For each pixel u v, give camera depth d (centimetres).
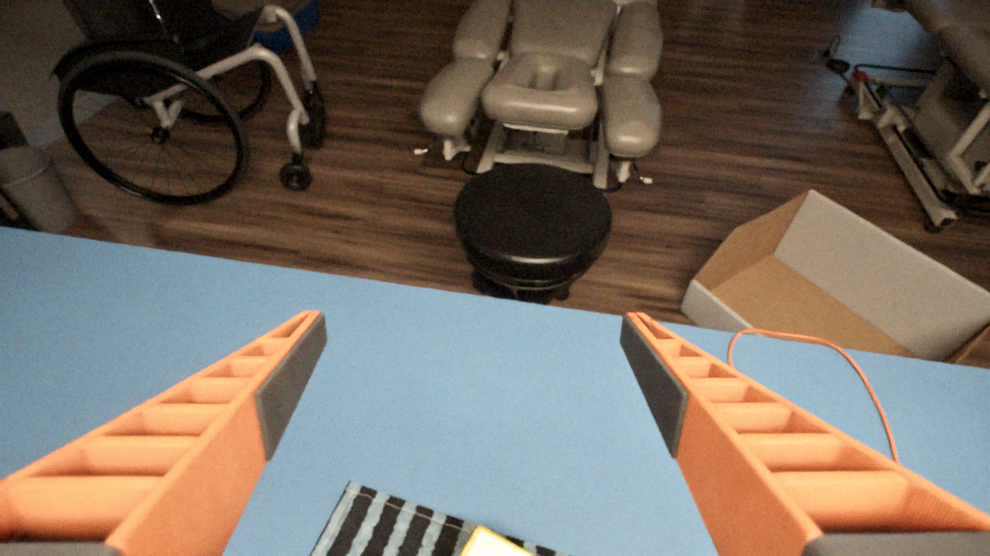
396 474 49.8
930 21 201.2
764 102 266.8
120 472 7.1
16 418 53.0
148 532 5.7
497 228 112.9
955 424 54.4
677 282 177.9
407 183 213.7
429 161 224.8
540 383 57.0
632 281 177.8
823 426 7.7
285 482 49.0
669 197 210.4
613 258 185.4
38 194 177.3
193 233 190.5
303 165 202.8
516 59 151.0
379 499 47.8
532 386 56.7
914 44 322.5
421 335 61.2
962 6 203.3
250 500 47.8
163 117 184.7
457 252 186.1
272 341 10.4
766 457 7.4
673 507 48.1
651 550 45.5
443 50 302.8
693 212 204.1
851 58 306.1
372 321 62.5
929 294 147.6
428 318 63.0
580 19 176.5
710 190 214.2
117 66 160.0
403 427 53.1
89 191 206.5
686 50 309.1
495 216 115.6
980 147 201.4
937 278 144.2
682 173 222.1
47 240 71.2
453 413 54.3
